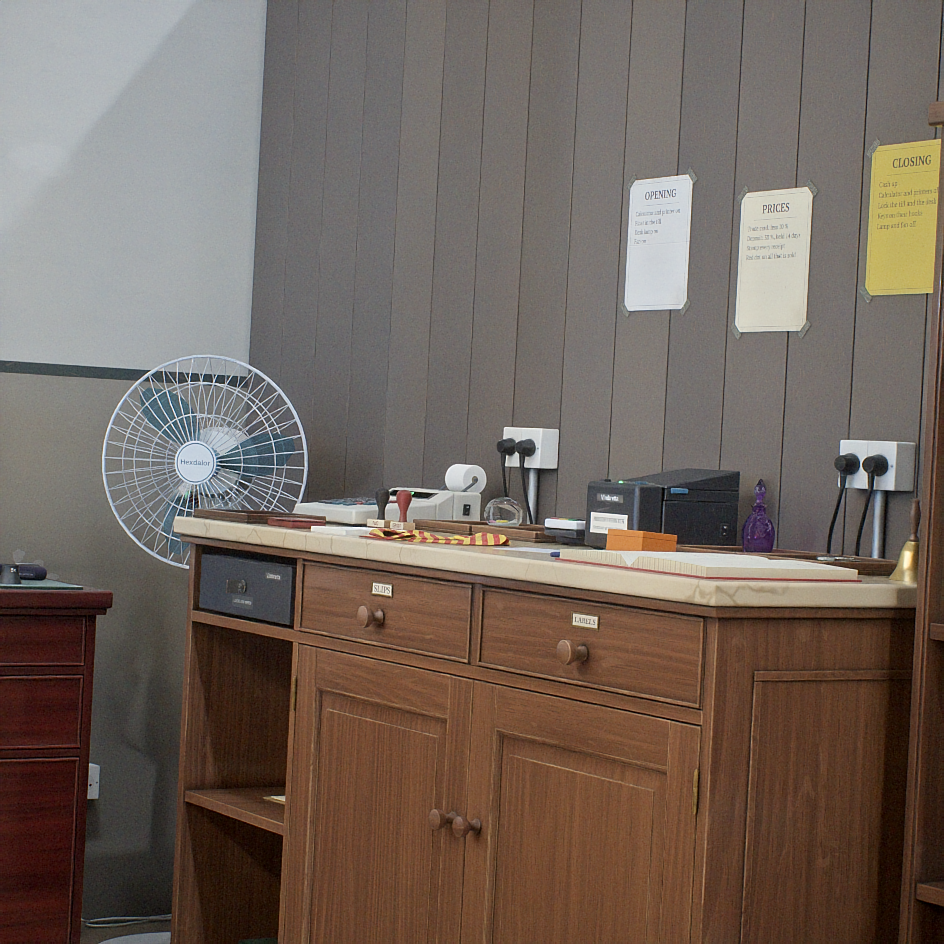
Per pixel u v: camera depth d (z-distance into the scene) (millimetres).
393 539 3529
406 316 4593
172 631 5078
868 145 3489
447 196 4482
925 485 2890
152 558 5046
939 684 2897
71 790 4152
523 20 4284
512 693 3217
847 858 2975
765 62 3698
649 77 3954
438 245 4503
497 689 3248
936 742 2898
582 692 3078
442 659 3373
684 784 2890
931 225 3368
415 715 3444
